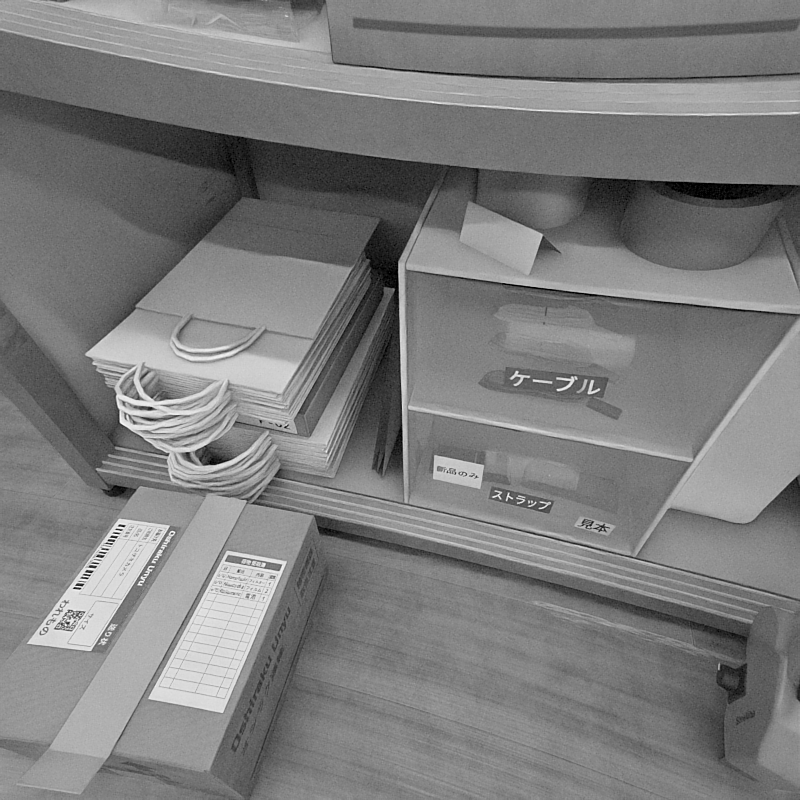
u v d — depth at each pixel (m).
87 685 0.514
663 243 0.415
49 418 0.675
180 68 0.328
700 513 0.704
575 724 0.626
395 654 0.670
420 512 0.711
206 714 0.494
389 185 0.958
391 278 1.081
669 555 0.671
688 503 0.695
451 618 0.698
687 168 0.298
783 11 0.278
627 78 0.304
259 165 0.998
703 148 0.291
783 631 0.558
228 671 0.515
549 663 0.666
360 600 0.714
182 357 0.634
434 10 0.300
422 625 0.692
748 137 0.284
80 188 0.690
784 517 0.711
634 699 0.644
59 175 0.663
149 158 0.790
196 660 0.522
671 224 0.404
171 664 0.521
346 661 0.665
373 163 0.938
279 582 0.571
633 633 0.692
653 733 0.624
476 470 0.616
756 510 0.672
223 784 0.511
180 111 0.346
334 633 0.687
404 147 0.324
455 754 0.606
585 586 0.664
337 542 0.770
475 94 0.298
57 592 0.732
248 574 0.576
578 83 0.304
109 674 0.517
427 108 0.306
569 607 0.710
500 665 0.663
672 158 0.297
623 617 0.704
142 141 0.774
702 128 0.285
